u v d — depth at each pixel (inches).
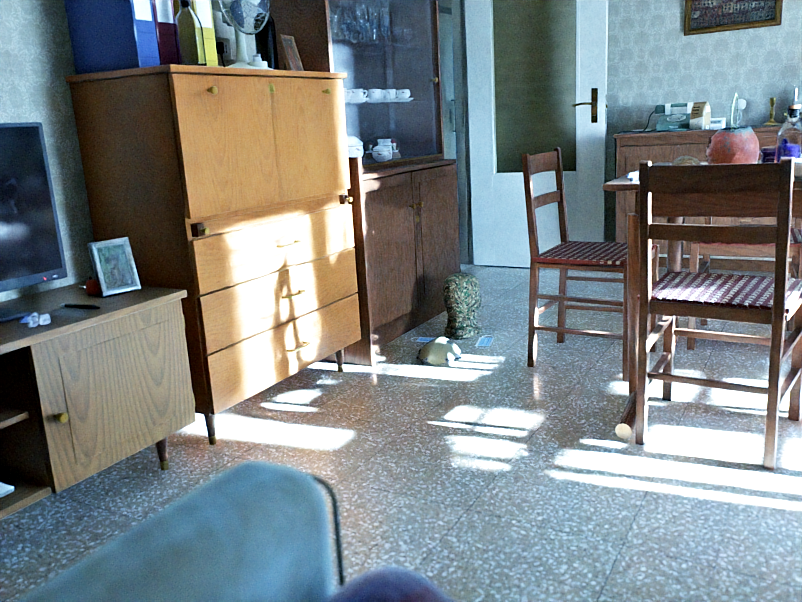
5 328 73.17
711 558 66.75
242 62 102.70
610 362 119.00
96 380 76.77
